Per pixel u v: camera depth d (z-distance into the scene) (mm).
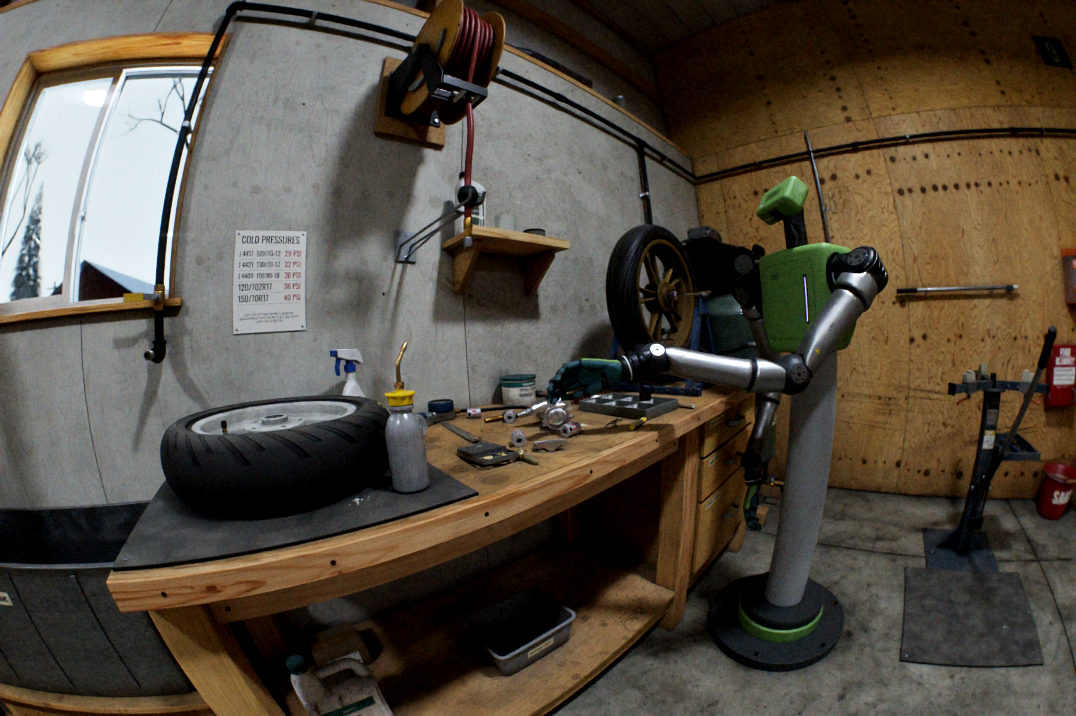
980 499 806
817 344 694
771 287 968
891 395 1636
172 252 592
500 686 695
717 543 1233
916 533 1144
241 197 719
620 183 1861
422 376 1124
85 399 405
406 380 1086
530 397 1250
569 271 1580
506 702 640
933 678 392
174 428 374
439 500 488
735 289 1136
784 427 2186
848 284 682
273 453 383
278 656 621
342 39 841
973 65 771
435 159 1136
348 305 960
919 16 919
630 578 1171
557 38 1819
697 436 1082
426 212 1124
